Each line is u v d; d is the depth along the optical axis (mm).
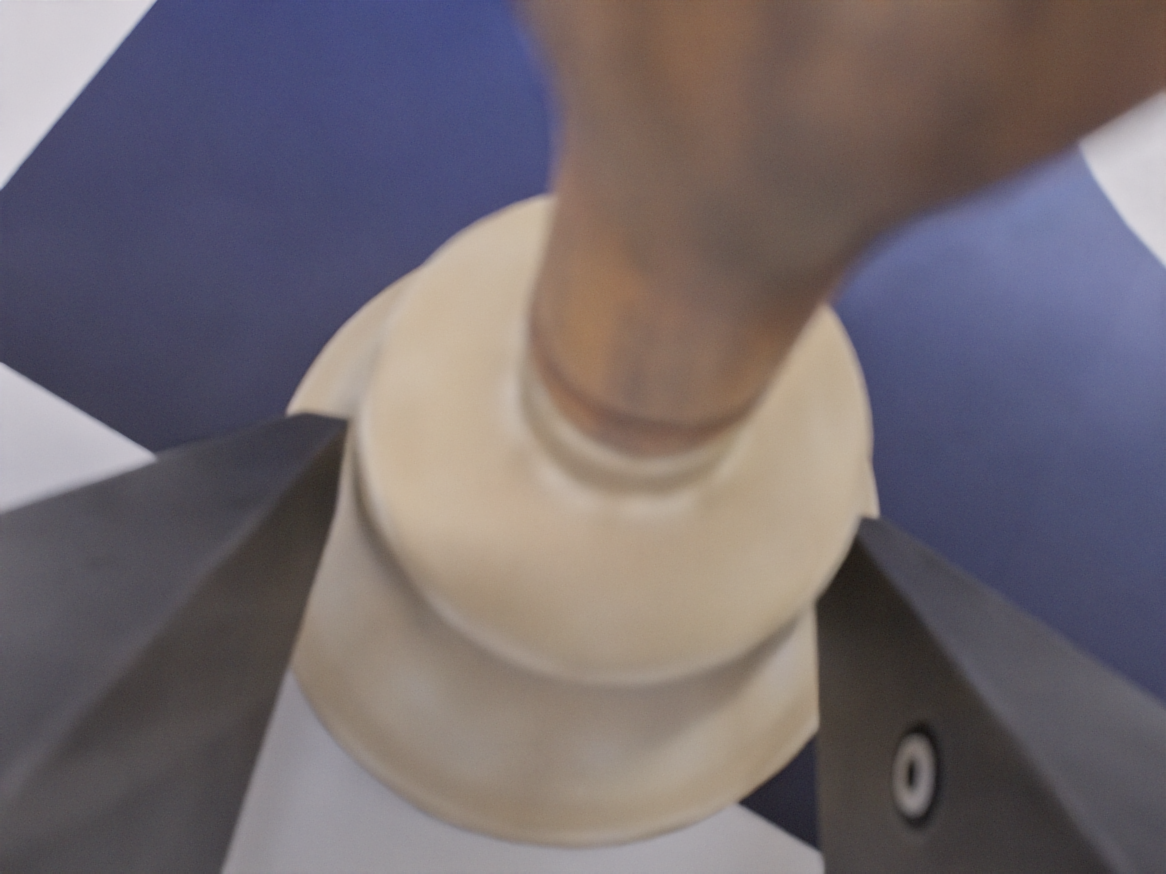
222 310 140
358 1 153
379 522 83
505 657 82
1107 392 146
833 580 105
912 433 143
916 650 82
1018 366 146
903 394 144
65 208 142
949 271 149
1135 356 148
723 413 58
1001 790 65
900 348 146
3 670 50
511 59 153
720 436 63
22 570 61
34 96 146
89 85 147
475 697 104
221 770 78
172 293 140
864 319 146
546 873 126
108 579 62
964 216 152
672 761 115
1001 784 65
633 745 110
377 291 142
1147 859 54
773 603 81
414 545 81
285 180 145
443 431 80
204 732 71
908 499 140
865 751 88
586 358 54
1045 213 153
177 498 76
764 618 81
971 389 145
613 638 79
